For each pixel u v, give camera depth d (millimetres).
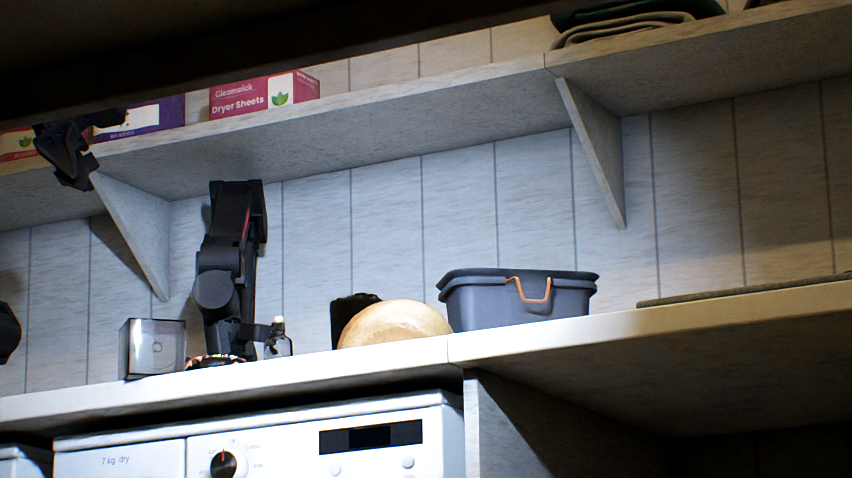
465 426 2401
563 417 2621
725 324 2230
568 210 3126
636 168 3086
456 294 2671
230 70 1335
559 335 2324
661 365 2430
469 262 3190
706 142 3040
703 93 3015
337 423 2507
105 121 2860
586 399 2634
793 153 2969
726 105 3038
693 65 2896
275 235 3382
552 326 2331
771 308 2208
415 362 2408
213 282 2947
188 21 1330
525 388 2528
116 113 2848
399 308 2529
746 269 2962
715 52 2847
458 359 2382
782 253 2941
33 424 2715
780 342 2316
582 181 3126
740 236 2979
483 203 3202
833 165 2935
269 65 1322
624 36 2840
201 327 3412
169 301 3457
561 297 2678
